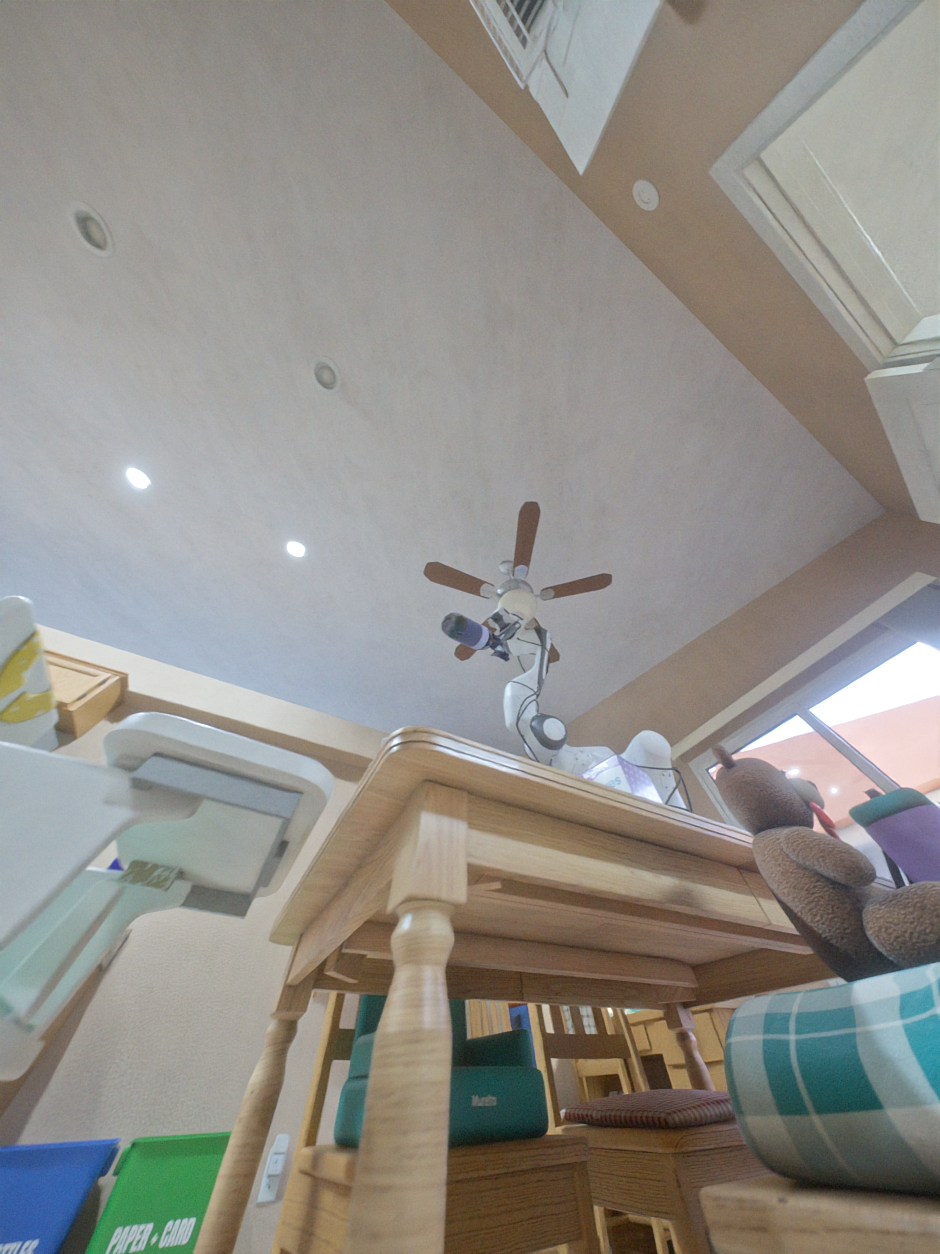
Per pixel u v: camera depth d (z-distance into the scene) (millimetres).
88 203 1471
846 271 1067
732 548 2423
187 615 3268
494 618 1113
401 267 1548
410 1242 176
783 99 763
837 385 1460
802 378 1548
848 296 1109
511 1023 1820
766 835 393
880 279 1088
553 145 1232
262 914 1814
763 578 2581
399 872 335
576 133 855
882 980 247
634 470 2096
